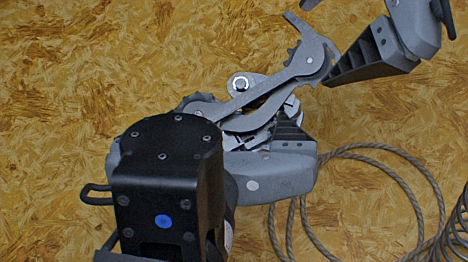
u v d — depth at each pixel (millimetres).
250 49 818
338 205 726
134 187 344
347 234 711
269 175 477
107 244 371
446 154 752
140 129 385
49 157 754
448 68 804
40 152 757
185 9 847
